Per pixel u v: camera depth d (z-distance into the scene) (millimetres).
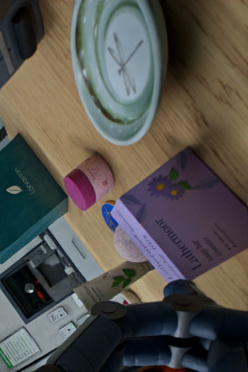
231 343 75
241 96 100
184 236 142
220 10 88
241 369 66
